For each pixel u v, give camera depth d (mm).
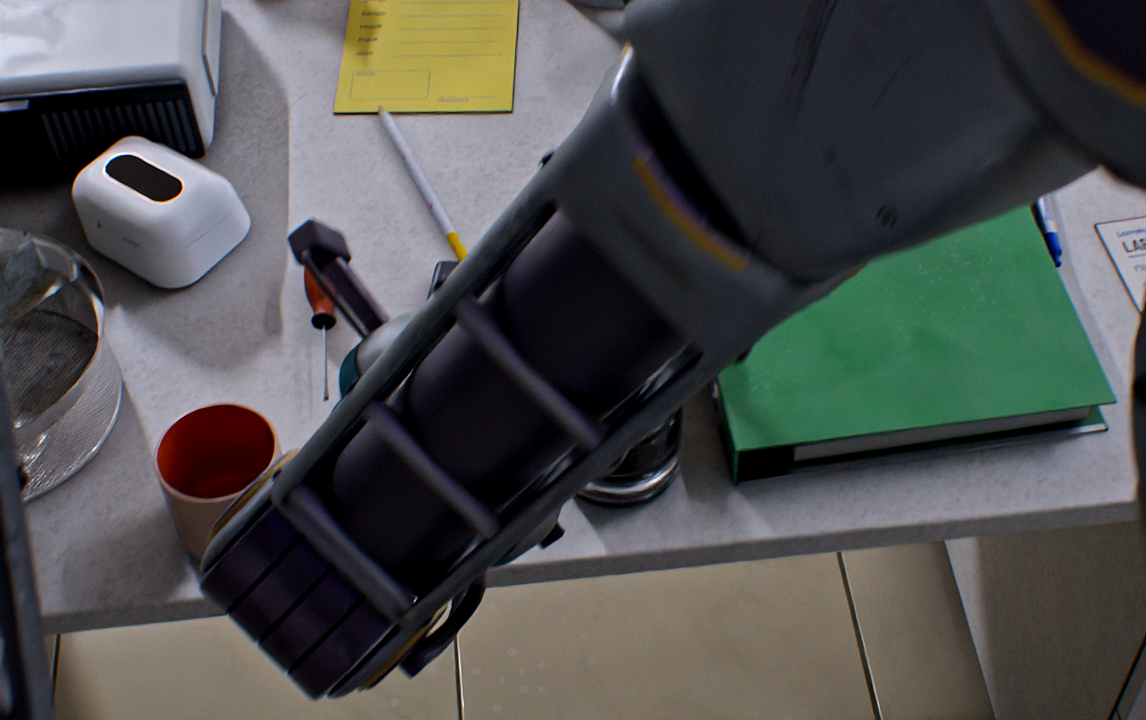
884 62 355
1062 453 1165
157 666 1937
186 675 1928
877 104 359
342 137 1386
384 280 1285
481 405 512
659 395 460
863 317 1200
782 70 375
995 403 1151
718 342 436
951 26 341
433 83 1422
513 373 492
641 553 1125
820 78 368
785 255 391
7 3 1353
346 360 789
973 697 1883
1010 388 1159
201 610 1121
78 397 1145
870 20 354
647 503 1149
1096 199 1318
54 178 1365
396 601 589
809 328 1193
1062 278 1267
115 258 1293
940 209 359
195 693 1913
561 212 476
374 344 778
